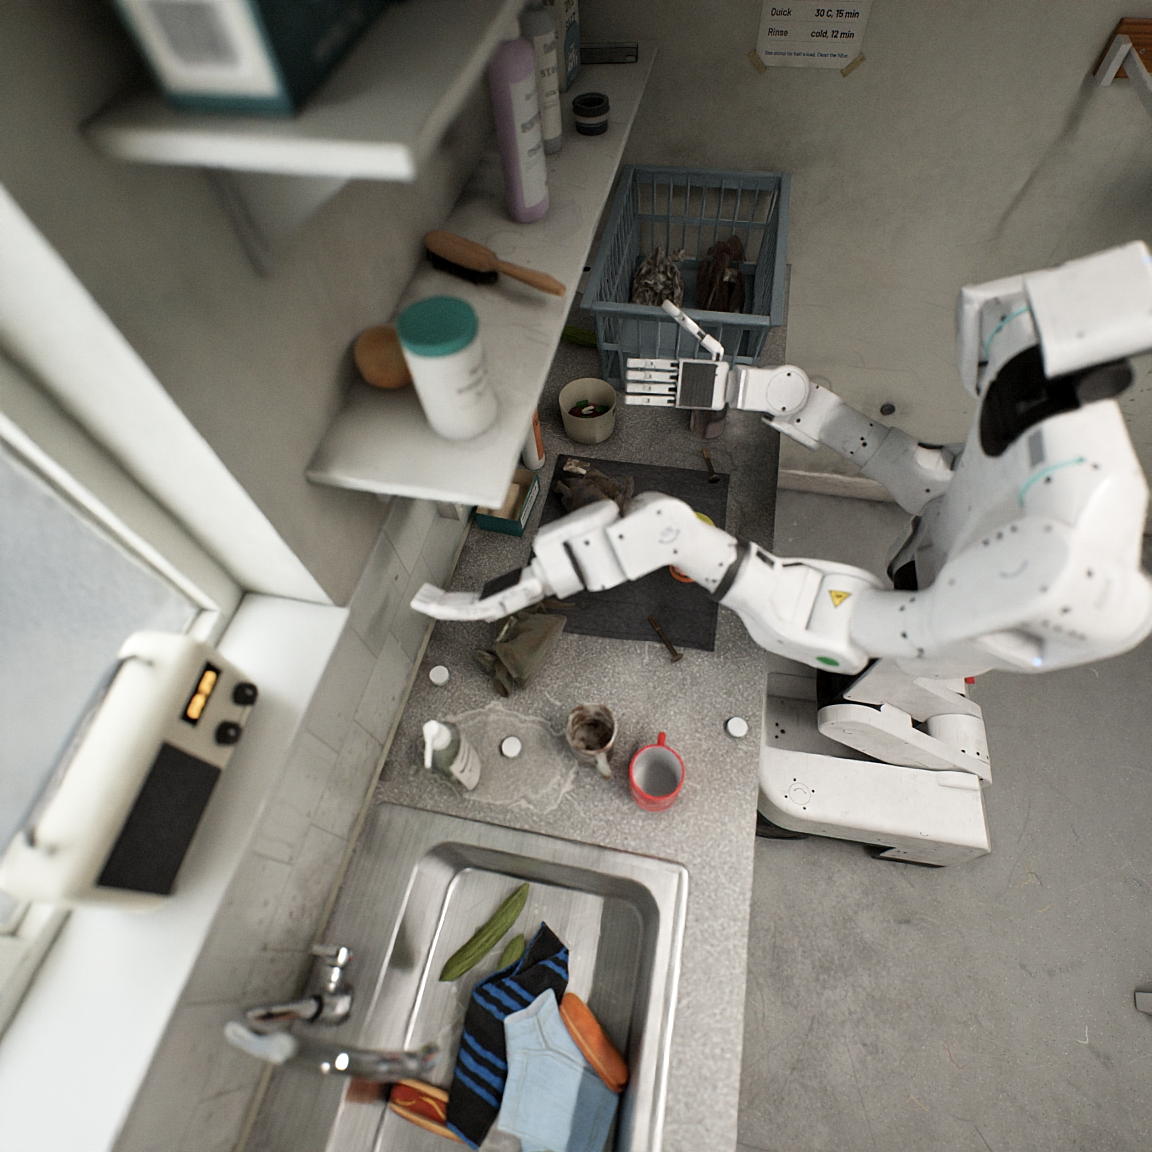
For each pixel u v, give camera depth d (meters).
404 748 1.068
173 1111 0.675
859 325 1.838
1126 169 1.399
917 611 0.747
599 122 1.113
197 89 0.430
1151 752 1.905
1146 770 1.878
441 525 1.169
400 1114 0.929
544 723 1.082
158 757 0.618
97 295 0.470
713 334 1.577
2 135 0.395
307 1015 0.780
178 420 0.568
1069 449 0.641
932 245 1.612
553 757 1.052
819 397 1.070
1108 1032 1.561
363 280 0.812
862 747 1.486
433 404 0.720
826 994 1.622
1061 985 1.614
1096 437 0.636
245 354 0.627
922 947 1.668
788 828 1.602
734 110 1.448
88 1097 0.591
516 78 0.834
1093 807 1.831
